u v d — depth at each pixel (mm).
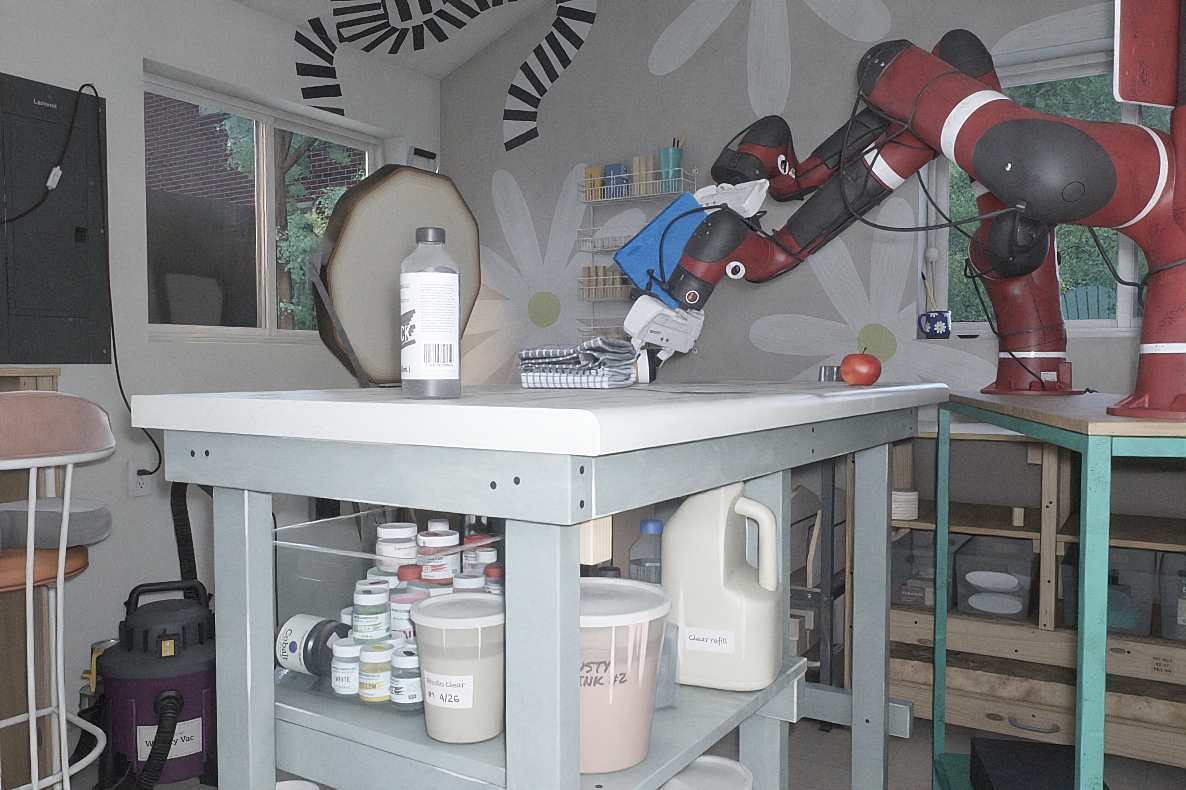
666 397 1074
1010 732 2650
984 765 2011
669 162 3538
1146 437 1085
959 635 2681
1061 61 3044
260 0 3340
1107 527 1096
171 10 3098
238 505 1111
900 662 2809
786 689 1303
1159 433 1080
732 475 1098
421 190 3121
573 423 795
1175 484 2809
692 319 1807
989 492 3080
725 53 3512
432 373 1012
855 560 1837
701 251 1707
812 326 3377
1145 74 1182
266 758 1137
